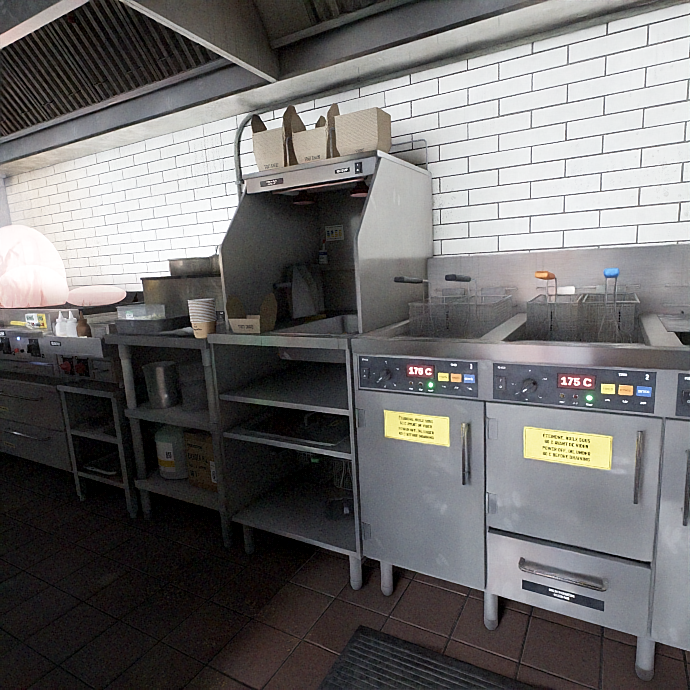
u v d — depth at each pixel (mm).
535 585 1276
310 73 1980
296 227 2136
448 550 1389
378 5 1741
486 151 1896
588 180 1740
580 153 1737
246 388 1818
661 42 1570
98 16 2191
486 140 1889
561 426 1169
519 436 1225
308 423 1764
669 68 1569
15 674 1359
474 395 1267
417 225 1880
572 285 1710
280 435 1653
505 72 1811
